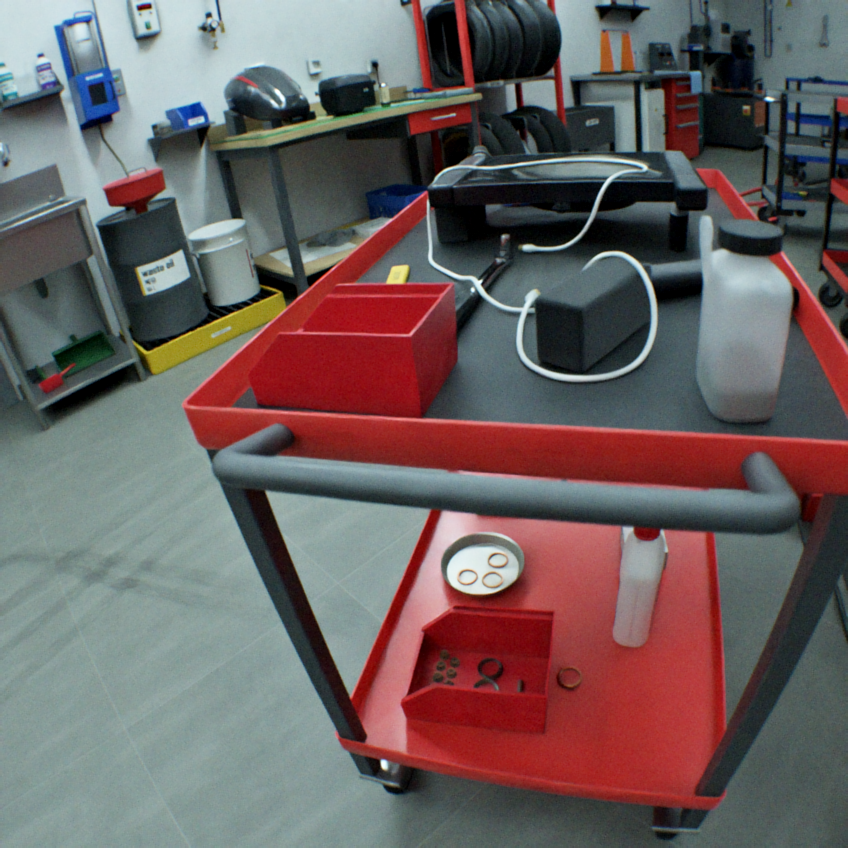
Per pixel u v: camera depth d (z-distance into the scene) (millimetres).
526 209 981
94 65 2167
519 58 3325
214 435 477
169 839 874
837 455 324
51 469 2000
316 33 2987
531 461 397
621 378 483
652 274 587
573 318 469
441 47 3489
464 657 903
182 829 891
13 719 1097
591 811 858
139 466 1937
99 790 956
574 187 725
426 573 1072
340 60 3156
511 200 759
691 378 468
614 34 4755
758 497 274
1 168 2171
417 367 447
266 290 2928
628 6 4503
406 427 412
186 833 884
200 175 2871
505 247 734
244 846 864
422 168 3856
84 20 2044
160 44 2451
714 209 885
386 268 800
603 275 513
